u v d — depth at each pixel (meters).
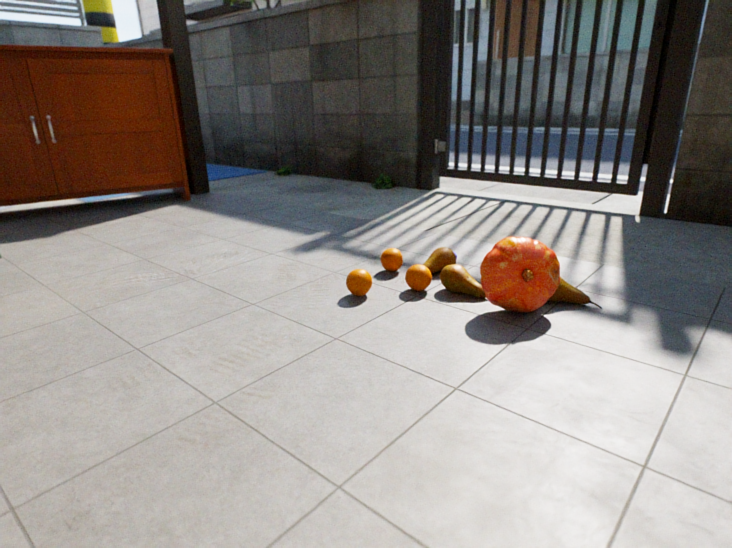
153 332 1.088
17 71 2.016
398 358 0.953
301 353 0.981
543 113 7.274
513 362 0.928
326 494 0.630
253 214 2.194
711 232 1.737
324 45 2.866
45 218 2.224
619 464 0.667
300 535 0.571
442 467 0.670
